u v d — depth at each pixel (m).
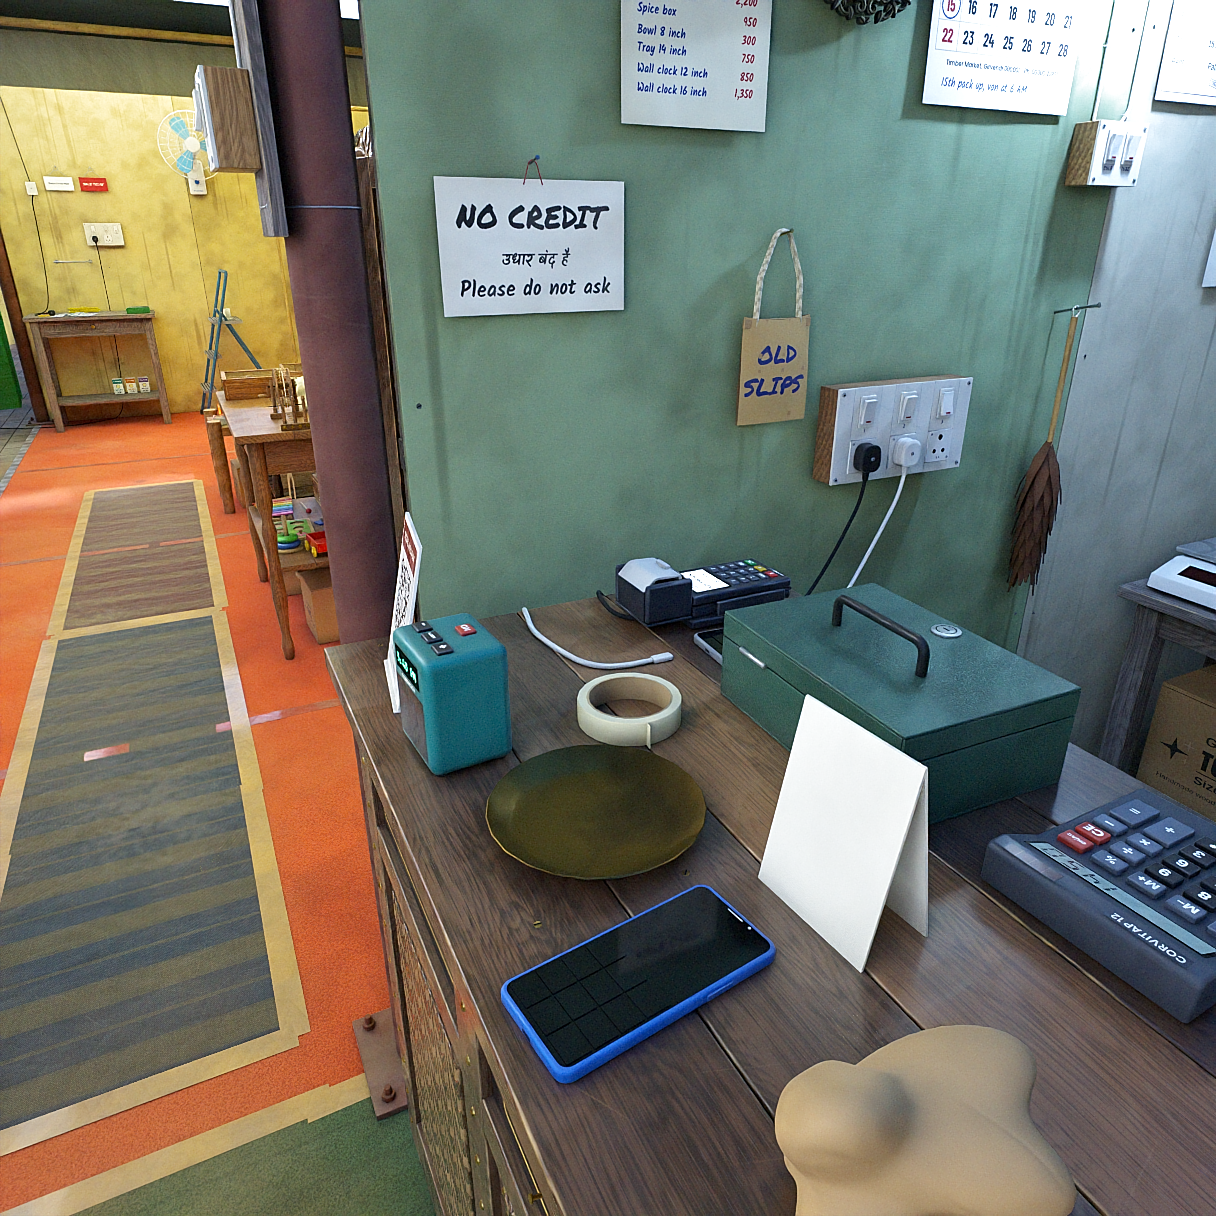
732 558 1.361
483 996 0.518
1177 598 1.706
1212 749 1.742
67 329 5.952
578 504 1.204
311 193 0.917
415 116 0.945
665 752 0.762
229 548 3.847
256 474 2.578
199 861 1.917
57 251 6.114
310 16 0.860
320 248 0.939
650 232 1.111
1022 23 1.239
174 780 2.203
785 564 1.415
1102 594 1.846
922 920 0.556
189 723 2.461
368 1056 1.448
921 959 0.544
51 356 6.222
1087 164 1.352
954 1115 0.352
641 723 0.762
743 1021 0.501
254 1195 1.249
